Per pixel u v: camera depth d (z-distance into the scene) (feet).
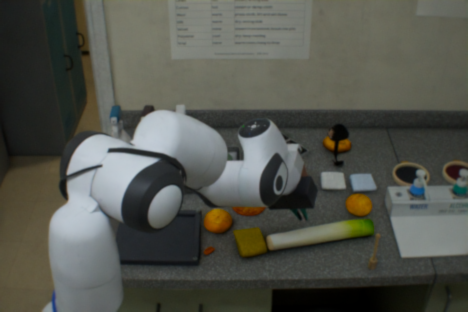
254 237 4.867
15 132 10.708
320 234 4.847
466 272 4.603
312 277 4.619
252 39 5.834
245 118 6.298
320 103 6.262
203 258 4.803
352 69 6.024
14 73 9.989
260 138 3.939
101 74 6.032
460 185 5.066
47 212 9.703
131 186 2.697
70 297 2.873
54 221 2.777
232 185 3.936
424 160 5.864
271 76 6.081
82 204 2.830
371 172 5.714
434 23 5.704
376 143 6.114
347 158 5.904
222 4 5.621
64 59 10.725
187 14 5.681
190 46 5.880
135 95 6.215
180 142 3.001
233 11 5.663
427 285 5.015
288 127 6.366
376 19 5.698
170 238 4.967
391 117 6.277
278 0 5.593
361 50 5.898
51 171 10.629
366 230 4.908
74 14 11.314
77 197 2.879
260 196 3.867
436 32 5.761
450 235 4.937
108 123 6.377
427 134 6.247
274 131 4.012
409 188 5.238
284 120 6.310
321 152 5.991
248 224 5.134
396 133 6.264
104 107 6.261
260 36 5.814
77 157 2.909
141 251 4.839
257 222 5.153
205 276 4.641
